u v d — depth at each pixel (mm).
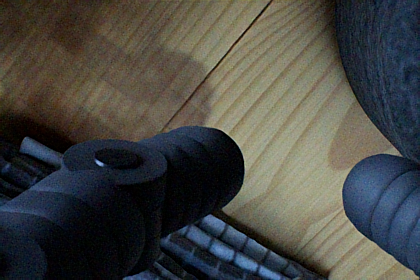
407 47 164
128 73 254
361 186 110
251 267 250
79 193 85
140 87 256
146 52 250
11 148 255
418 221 100
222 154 109
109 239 83
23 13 248
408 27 162
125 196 89
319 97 250
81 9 245
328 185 264
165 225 100
